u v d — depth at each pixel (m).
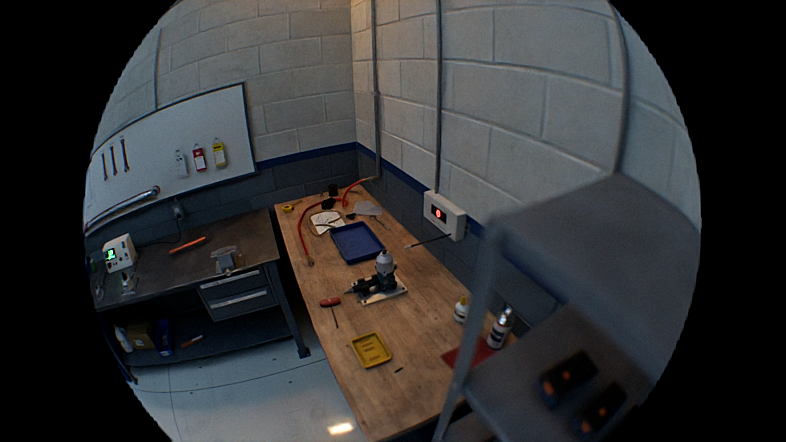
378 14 1.296
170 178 1.514
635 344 0.177
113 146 1.140
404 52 1.206
